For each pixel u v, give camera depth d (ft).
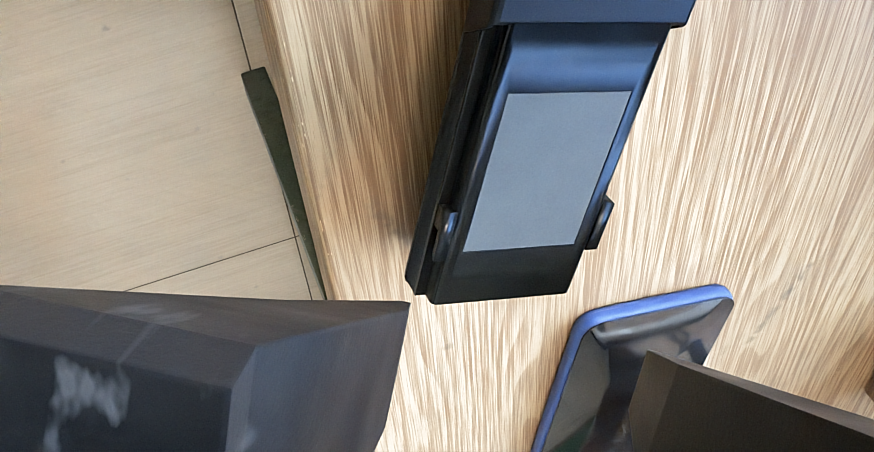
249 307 0.265
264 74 3.861
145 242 4.492
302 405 0.243
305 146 0.889
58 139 3.928
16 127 3.833
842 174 1.131
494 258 0.877
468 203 0.824
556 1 0.713
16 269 4.416
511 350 1.239
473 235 0.851
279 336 0.212
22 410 0.187
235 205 4.457
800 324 1.379
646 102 0.957
